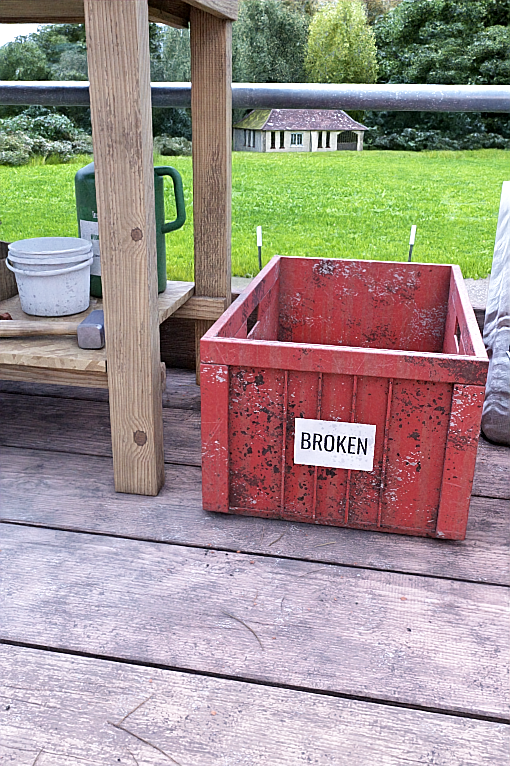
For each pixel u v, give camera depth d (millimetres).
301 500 1054
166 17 1248
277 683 782
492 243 17176
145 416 1091
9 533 1038
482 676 790
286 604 899
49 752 691
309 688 776
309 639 841
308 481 1040
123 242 1000
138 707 743
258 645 830
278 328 1569
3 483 1173
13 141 39714
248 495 1068
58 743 701
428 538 1040
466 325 1076
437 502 1012
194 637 841
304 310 1546
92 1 898
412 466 1000
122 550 1002
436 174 38893
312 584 937
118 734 712
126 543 1018
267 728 720
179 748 697
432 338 1512
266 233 18227
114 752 692
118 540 1025
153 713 736
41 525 1065
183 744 701
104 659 819
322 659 811
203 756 689
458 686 776
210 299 1491
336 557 993
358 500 1035
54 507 1106
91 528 1053
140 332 1043
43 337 1177
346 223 19649
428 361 931
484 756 693
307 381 986
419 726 725
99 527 1056
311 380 985
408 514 1027
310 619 874
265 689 768
